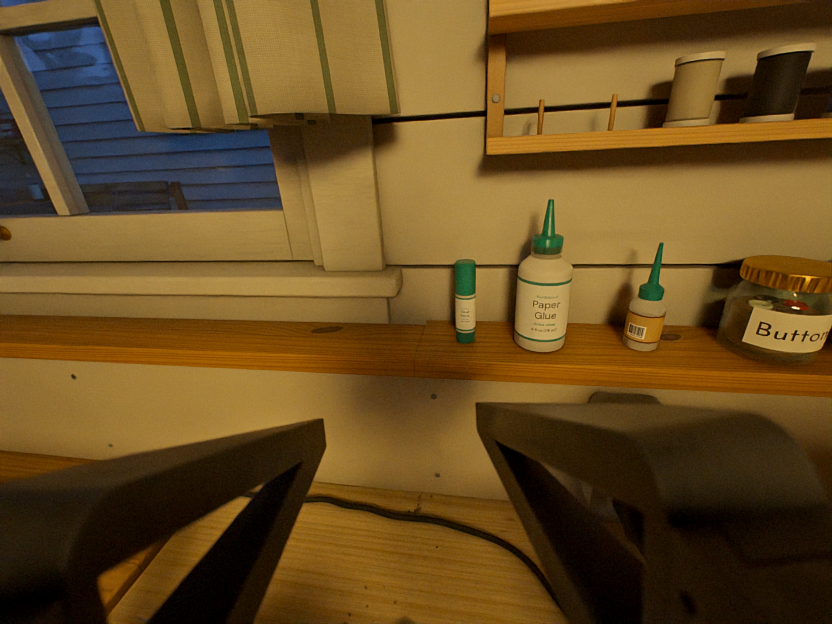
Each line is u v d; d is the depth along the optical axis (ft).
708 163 0.987
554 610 0.962
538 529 0.247
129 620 0.988
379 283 1.160
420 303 1.295
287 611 0.990
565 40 0.926
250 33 0.668
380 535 1.175
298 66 0.709
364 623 0.956
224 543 0.247
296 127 1.125
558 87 0.969
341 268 1.234
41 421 1.487
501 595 1.000
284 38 0.684
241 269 1.324
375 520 1.224
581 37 0.919
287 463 0.286
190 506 0.179
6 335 1.360
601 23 0.901
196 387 1.271
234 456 0.217
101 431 1.454
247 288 1.244
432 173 1.107
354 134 1.052
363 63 0.803
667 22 0.882
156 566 1.119
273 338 1.229
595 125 0.991
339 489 1.346
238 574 0.226
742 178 0.989
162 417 1.363
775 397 0.957
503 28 0.855
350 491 1.335
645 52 0.911
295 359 1.127
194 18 0.843
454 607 0.979
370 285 1.168
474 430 1.159
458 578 1.045
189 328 1.338
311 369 1.133
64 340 1.295
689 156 0.987
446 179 1.108
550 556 0.232
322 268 1.285
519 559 1.085
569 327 1.198
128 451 1.481
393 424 1.201
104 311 1.484
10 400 1.462
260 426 1.302
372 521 1.221
